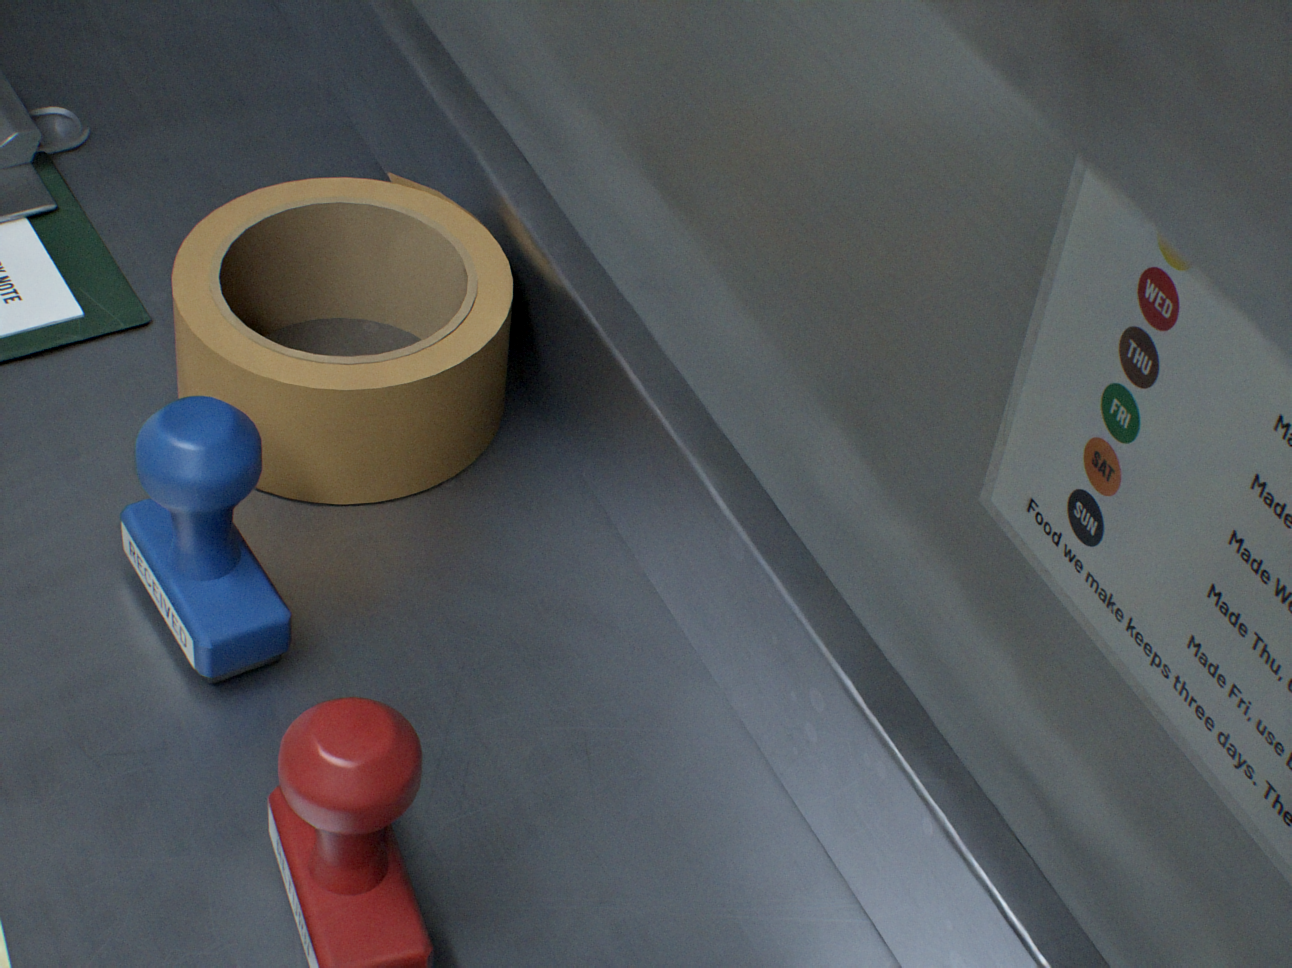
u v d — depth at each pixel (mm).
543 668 644
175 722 616
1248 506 455
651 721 634
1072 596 523
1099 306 485
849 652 579
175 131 814
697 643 652
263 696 626
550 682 641
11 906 568
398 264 729
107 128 811
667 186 675
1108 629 512
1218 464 461
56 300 732
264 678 631
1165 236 74
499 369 693
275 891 579
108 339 728
